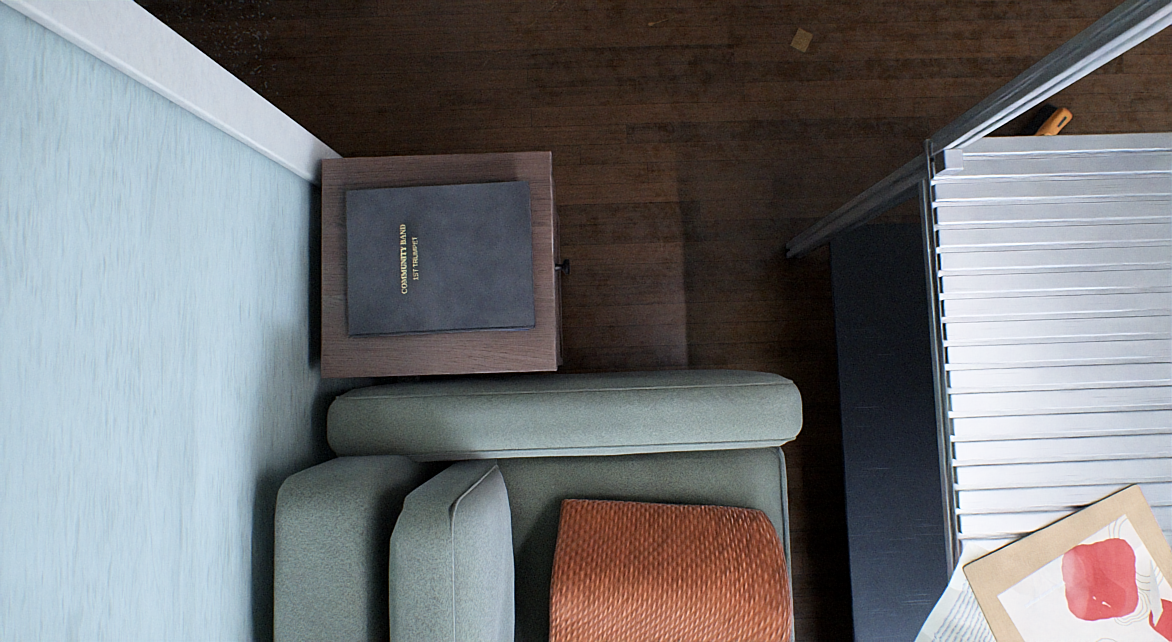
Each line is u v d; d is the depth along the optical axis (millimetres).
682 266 1612
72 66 600
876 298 1376
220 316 818
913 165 918
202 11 1653
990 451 815
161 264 712
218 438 806
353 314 989
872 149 1641
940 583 1330
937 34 1667
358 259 996
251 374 885
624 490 1143
